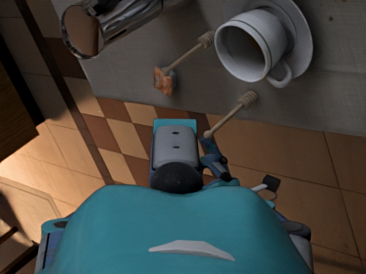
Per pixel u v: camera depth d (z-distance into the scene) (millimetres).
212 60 1021
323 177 2230
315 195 2316
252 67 895
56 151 3681
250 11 857
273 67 856
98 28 870
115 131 3064
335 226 2340
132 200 177
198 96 1099
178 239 164
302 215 2437
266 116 1007
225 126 2446
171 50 1078
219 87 1047
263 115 1011
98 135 3208
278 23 848
